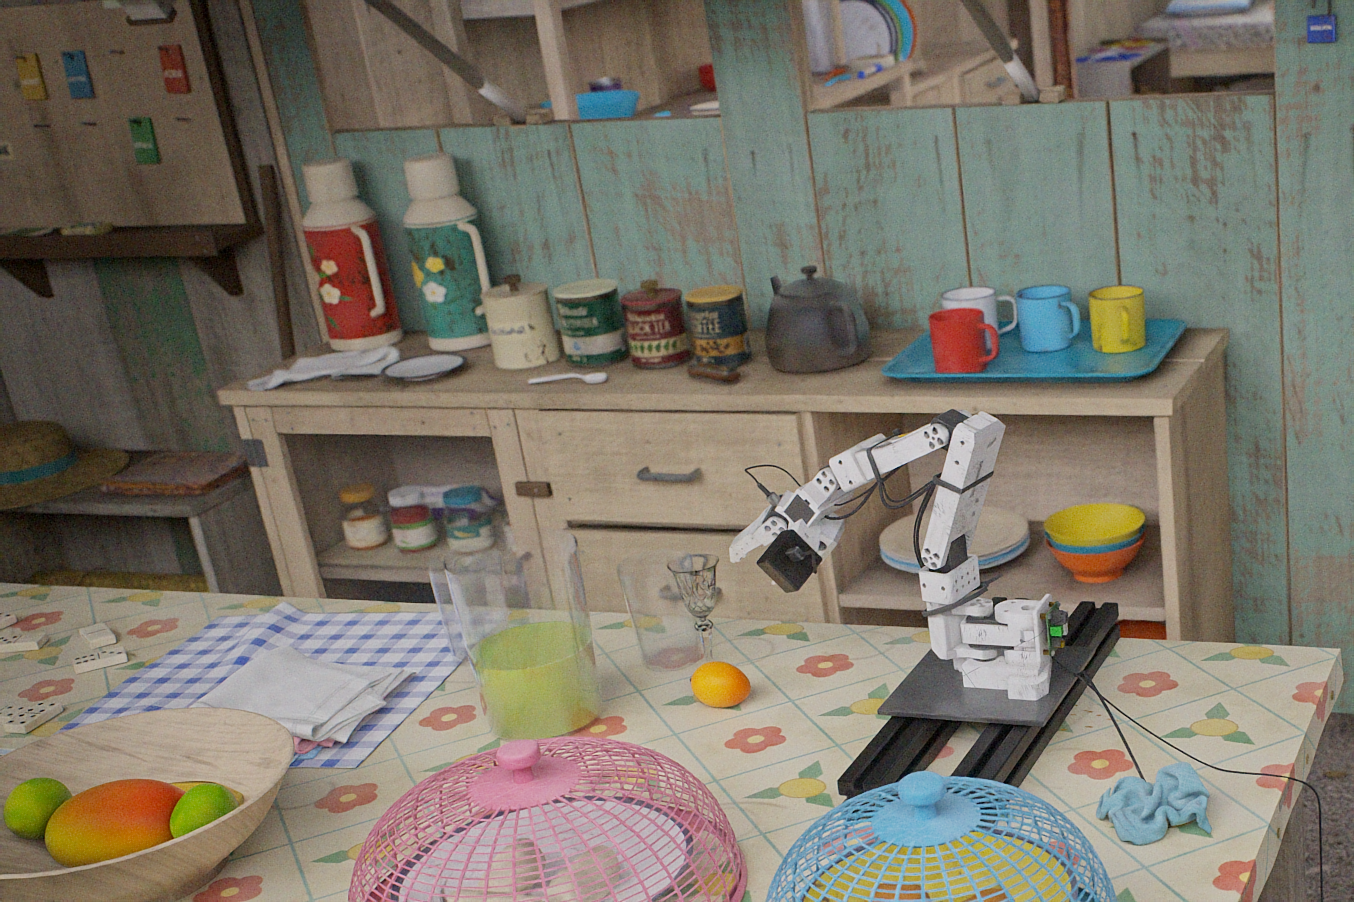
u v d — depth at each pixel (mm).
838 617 3197
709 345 3185
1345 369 3141
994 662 1770
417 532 3520
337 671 1975
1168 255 3149
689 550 3207
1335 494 3239
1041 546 3299
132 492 3712
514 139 3423
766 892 1564
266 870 1674
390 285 3551
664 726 1868
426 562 3494
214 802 1620
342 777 1828
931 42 6580
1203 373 3011
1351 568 3289
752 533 1827
